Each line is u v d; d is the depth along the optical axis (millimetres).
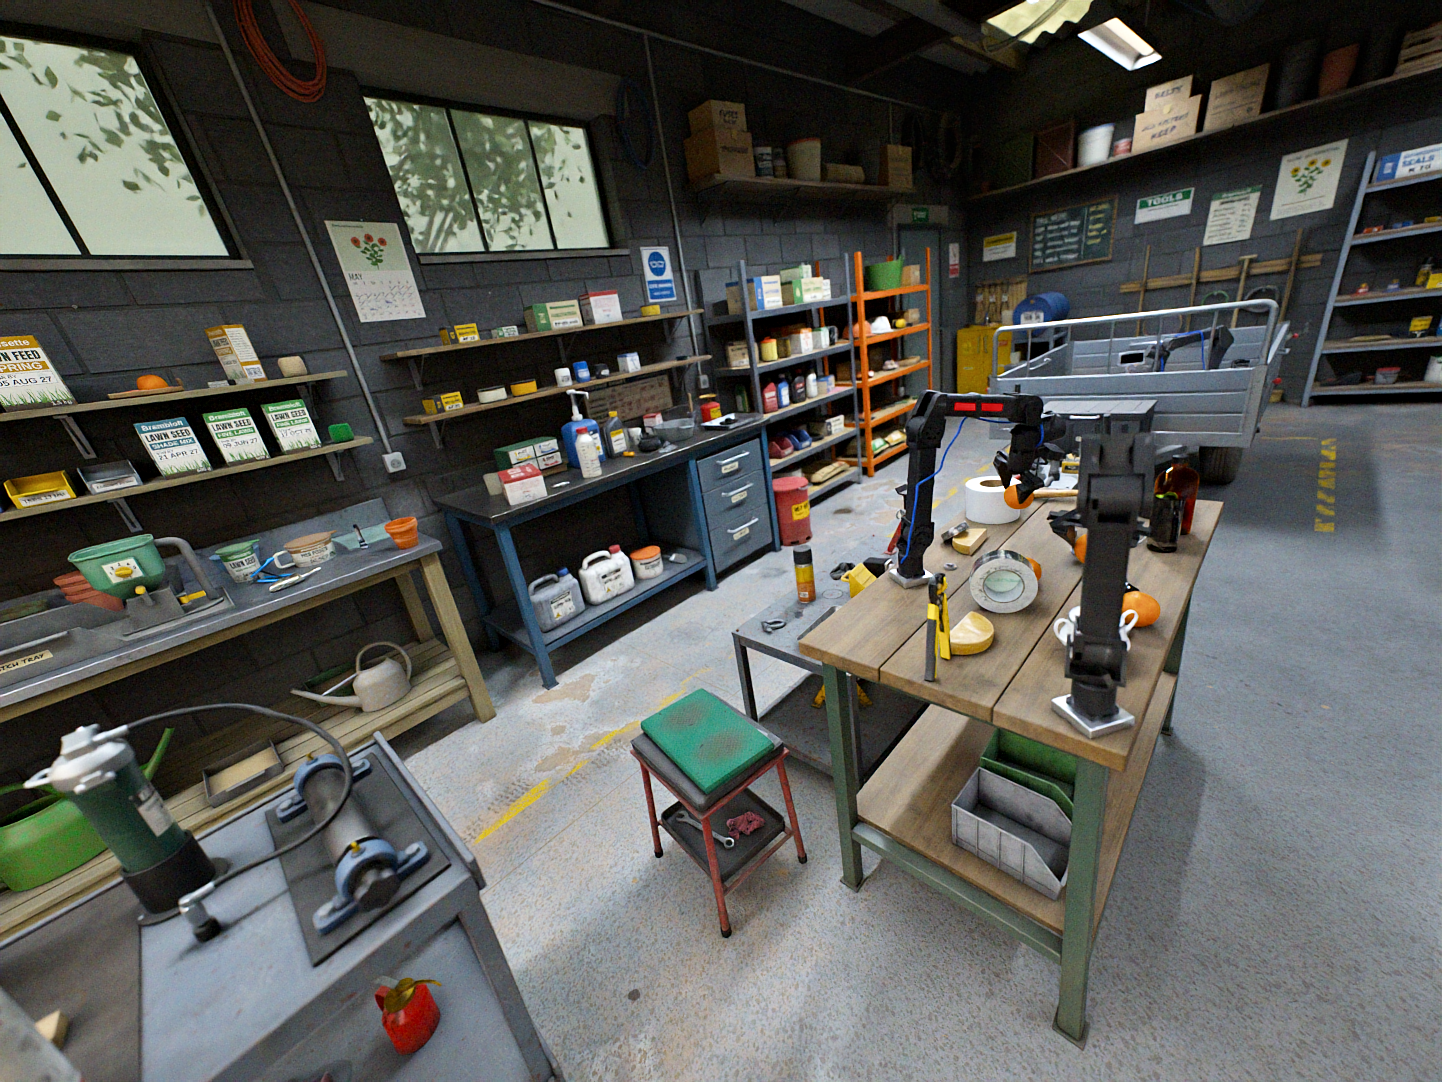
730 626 2936
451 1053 1068
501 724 2448
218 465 2148
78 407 1782
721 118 3355
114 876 1737
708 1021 1306
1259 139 4829
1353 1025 1170
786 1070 1206
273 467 2315
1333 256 4784
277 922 808
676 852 1727
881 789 1540
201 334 2118
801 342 4059
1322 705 1908
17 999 772
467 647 2365
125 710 2135
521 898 1663
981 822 1275
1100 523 795
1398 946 1281
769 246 4182
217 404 2173
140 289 2004
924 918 1442
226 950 784
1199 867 1473
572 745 2254
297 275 2282
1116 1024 1206
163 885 841
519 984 1445
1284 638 2235
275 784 1964
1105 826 1349
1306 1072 1116
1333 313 4888
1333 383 4834
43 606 1869
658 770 1459
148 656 1702
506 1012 918
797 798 1848
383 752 1119
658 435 3209
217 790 1951
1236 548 2916
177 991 745
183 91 2017
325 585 1950
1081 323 3197
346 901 786
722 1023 1298
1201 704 1975
